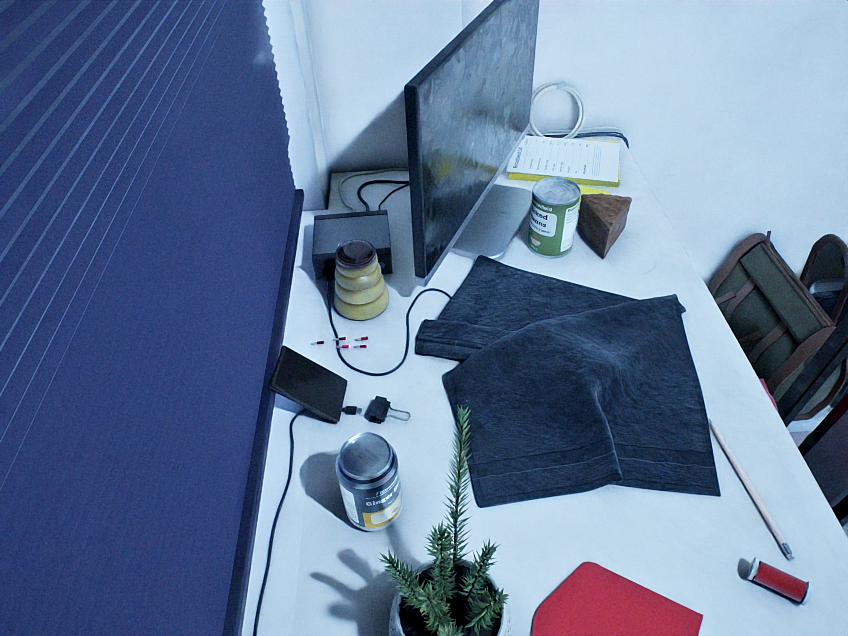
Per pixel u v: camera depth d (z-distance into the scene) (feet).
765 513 2.348
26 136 1.041
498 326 3.125
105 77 1.367
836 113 4.533
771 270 4.871
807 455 3.634
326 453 2.648
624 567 2.252
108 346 1.295
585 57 4.174
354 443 2.236
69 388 1.148
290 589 2.245
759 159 4.769
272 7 3.133
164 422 1.548
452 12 3.597
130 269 1.411
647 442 2.604
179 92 1.824
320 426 2.749
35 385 1.042
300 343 3.116
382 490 2.184
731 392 2.791
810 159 4.788
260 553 2.346
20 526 0.967
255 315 2.604
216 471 1.913
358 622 2.152
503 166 3.851
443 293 3.331
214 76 2.147
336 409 2.748
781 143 4.683
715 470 2.497
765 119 4.542
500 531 2.370
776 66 4.273
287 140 3.454
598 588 2.193
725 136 4.622
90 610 1.143
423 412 2.783
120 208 1.402
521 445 2.623
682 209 5.054
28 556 0.980
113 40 1.410
